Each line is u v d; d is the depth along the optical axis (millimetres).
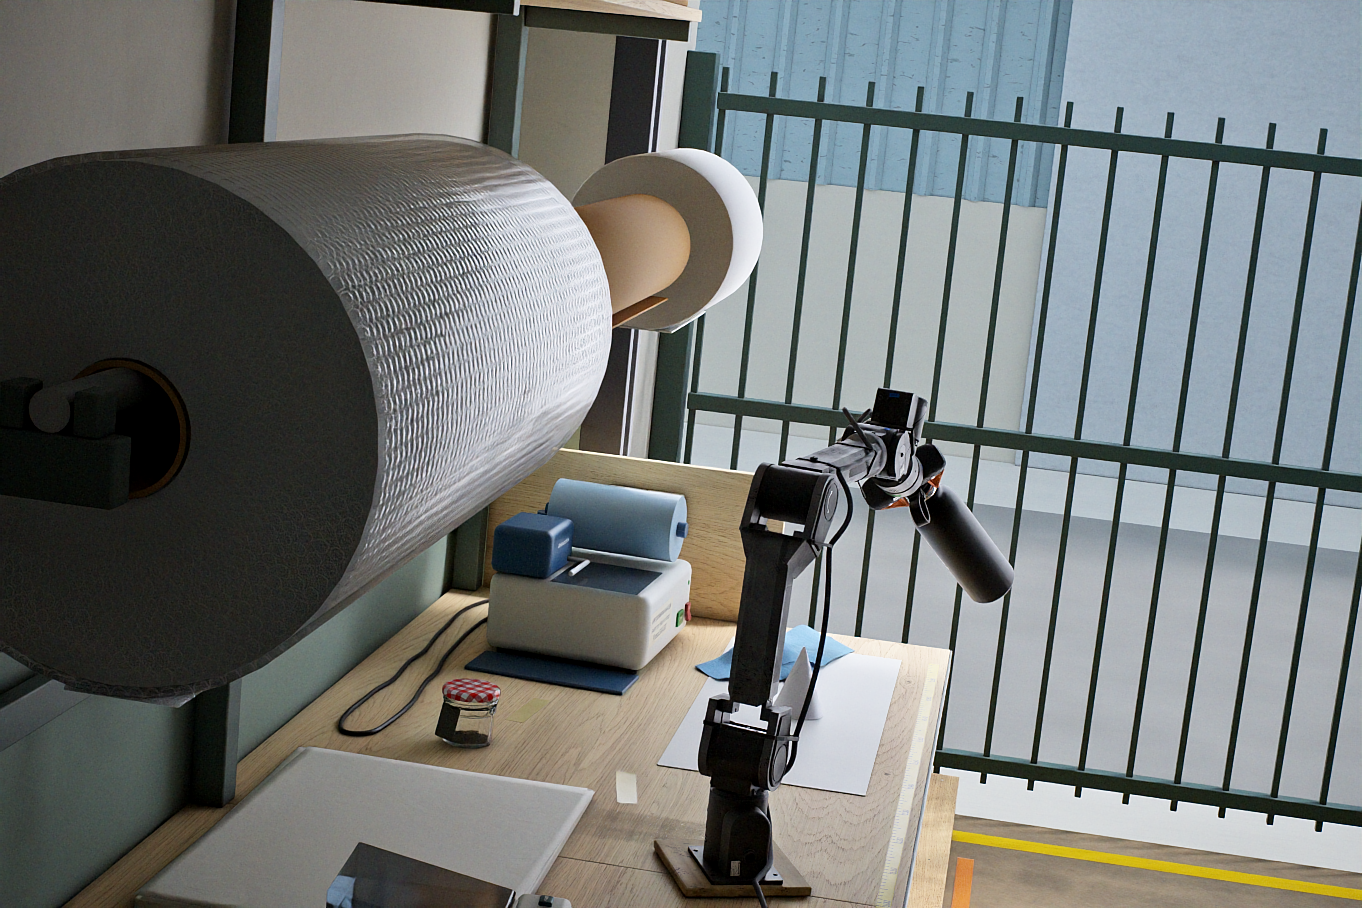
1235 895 4777
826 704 2963
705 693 2959
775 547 2245
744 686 2262
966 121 4909
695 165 2912
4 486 1170
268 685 2598
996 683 5120
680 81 4942
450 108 3073
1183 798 5077
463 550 3381
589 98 3402
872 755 2758
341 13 2553
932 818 4669
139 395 1249
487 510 3398
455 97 3092
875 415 2596
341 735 2634
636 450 4983
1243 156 4816
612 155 3408
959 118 4911
